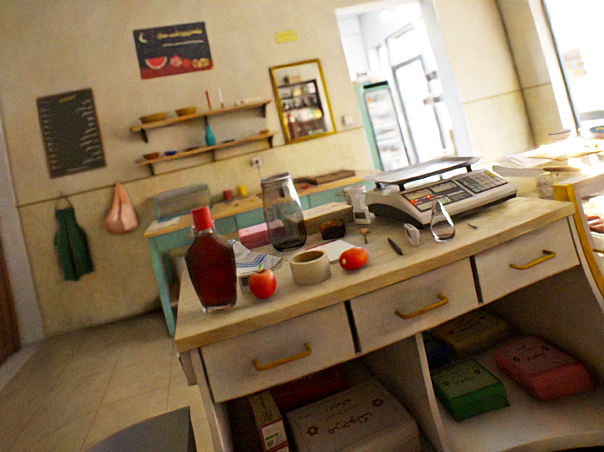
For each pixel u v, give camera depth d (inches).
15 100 131.66
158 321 123.09
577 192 37.69
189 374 31.69
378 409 36.76
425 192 43.31
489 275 34.37
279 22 154.35
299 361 30.20
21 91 132.42
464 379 38.55
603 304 36.39
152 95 141.26
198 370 28.63
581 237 36.93
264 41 152.19
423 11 177.44
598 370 38.97
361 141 155.39
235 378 29.09
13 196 126.85
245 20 151.63
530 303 43.82
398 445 33.66
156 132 140.02
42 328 123.60
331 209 51.76
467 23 171.92
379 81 279.76
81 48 138.24
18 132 130.72
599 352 38.11
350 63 305.94
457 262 33.87
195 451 42.13
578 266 36.95
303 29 156.05
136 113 139.43
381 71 306.51
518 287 34.87
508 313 47.77
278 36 153.55
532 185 169.34
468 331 46.53
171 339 107.65
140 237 134.89
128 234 134.22
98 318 128.87
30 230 127.85
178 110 134.98
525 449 34.31
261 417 35.60
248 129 146.82
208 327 29.04
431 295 33.03
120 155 136.71
